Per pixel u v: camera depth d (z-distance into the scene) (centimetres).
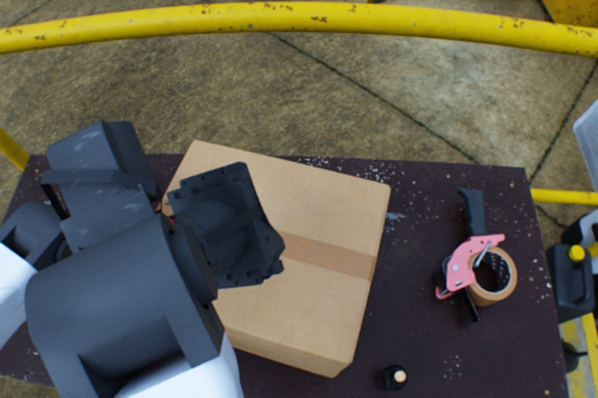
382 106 270.3
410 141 254.4
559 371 56.5
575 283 114.5
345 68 290.7
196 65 301.8
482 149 248.9
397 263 68.1
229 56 304.5
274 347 43.3
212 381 13.6
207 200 29.9
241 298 40.8
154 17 56.0
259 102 277.6
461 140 253.2
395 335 62.1
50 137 276.3
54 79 310.2
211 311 17.4
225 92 284.6
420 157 247.9
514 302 63.1
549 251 124.1
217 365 13.9
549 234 216.5
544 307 62.1
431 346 60.8
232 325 39.4
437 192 74.5
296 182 47.7
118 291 13.5
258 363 61.2
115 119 279.4
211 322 15.8
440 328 62.1
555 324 60.4
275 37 313.2
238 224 27.3
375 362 60.3
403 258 68.5
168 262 13.9
